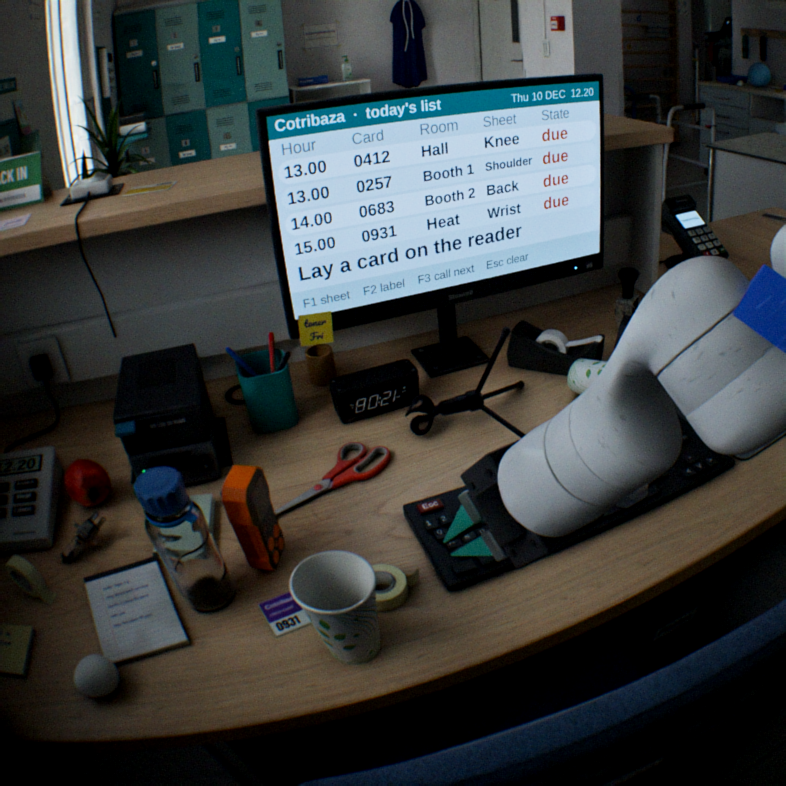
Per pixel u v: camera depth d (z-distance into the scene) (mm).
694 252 1340
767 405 267
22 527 586
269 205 820
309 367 1005
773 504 671
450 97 886
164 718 397
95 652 455
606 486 339
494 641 528
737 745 422
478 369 1049
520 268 1016
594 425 335
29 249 742
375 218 889
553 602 574
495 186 956
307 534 680
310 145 820
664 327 296
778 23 4570
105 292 910
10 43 1501
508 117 934
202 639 506
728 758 450
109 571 569
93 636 476
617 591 579
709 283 292
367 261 901
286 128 800
